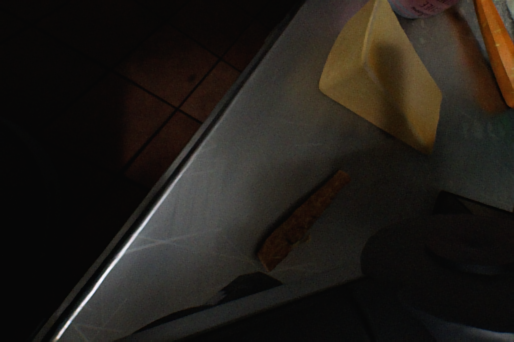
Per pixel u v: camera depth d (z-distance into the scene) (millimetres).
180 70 932
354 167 193
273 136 171
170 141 855
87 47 826
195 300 129
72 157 739
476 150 264
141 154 809
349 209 181
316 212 157
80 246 697
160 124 856
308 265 158
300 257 157
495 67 310
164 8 969
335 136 193
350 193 185
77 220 709
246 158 159
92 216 722
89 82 803
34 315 633
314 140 184
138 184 787
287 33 200
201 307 70
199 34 1001
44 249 573
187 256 133
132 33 896
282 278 149
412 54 220
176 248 132
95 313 114
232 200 149
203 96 943
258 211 154
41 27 791
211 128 156
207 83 963
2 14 761
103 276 118
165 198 135
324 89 192
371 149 205
